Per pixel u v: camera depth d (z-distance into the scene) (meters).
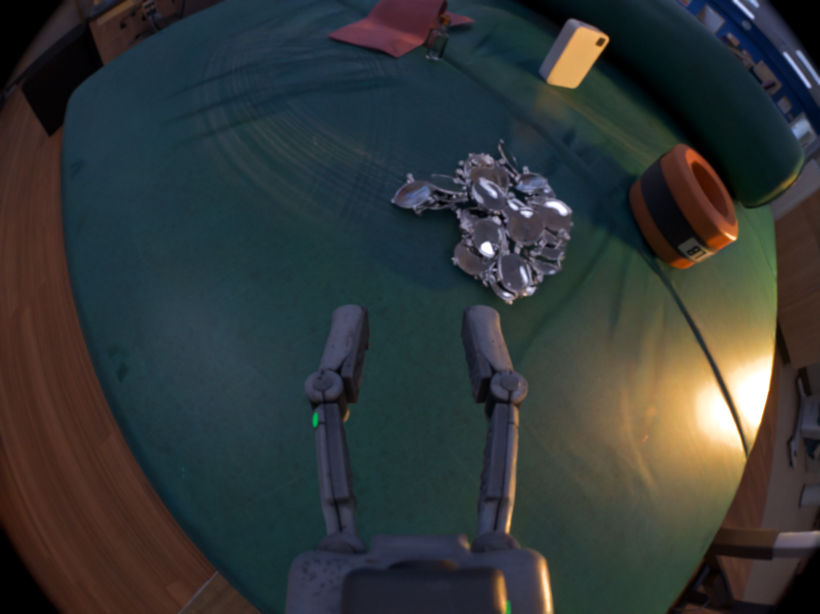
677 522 0.220
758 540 0.284
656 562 0.203
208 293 0.208
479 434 0.216
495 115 0.317
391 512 0.191
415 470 0.202
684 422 0.255
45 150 0.698
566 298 0.261
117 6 0.439
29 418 0.456
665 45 0.330
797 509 0.979
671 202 0.252
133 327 0.189
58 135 0.735
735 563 0.746
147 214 0.214
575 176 0.315
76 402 0.548
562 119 0.345
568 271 0.270
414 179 0.266
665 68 0.369
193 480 0.172
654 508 0.221
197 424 0.183
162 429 0.176
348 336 0.115
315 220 0.239
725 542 0.379
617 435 0.235
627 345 0.262
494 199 0.255
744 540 0.326
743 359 0.311
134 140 0.231
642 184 0.291
